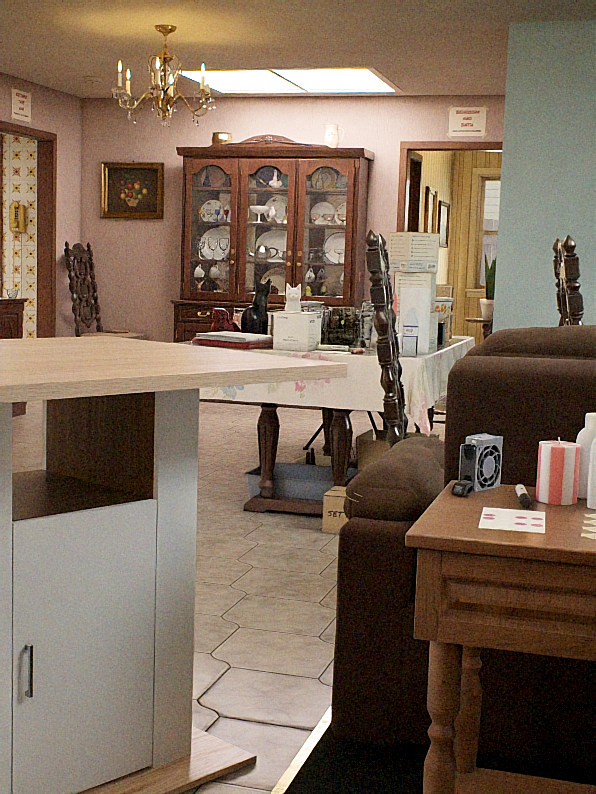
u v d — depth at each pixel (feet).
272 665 10.468
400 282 16.331
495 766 8.251
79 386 6.463
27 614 7.228
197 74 26.746
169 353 8.471
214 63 24.894
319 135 29.354
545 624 5.443
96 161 31.172
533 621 5.462
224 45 22.759
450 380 7.807
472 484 6.463
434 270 16.371
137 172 30.854
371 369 15.269
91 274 31.202
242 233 29.004
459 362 7.856
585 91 19.510
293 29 20.960
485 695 8.157
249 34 21.564
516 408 7.683
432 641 5.754
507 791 6.677
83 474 8.512
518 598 5.455
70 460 8.617
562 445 6.303
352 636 8.397
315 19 20.032
